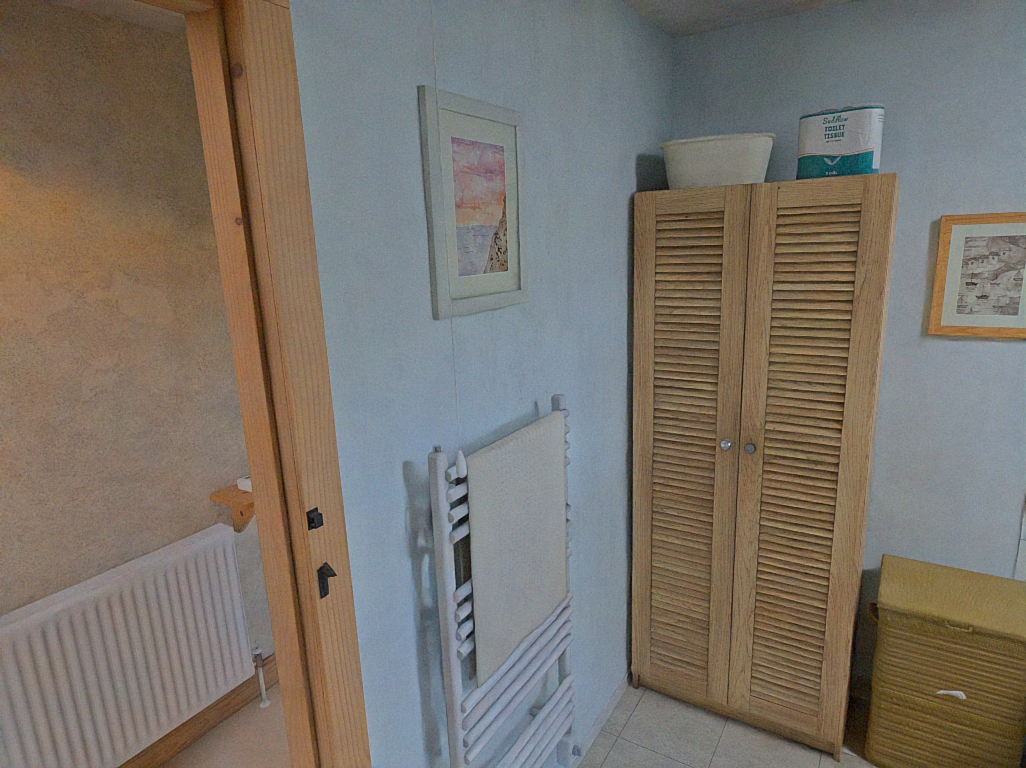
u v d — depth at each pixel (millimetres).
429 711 1331
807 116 1826
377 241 1080
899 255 1973
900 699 1899
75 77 1731
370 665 1162
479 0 1258
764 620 2028
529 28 1421
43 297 1714
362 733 1142
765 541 1978
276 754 2133
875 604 2071
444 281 1213
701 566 2109
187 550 2013
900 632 1860
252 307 927
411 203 1144
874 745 1977
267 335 941
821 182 1678
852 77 1939
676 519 2118
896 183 1671
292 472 981
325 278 992
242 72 849
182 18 1821
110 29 1794
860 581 2148
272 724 2268
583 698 2041
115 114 1825
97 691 1817
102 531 1897
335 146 985
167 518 2064
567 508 1601
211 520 2199
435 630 1323
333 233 998
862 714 2208
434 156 1153
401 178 1116
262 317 939
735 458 1962
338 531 1048
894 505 2133
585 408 1855
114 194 1841
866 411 1738
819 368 1785
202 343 2113
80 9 1725
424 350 1212
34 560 1752
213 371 2155
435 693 1343
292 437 962
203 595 2081
